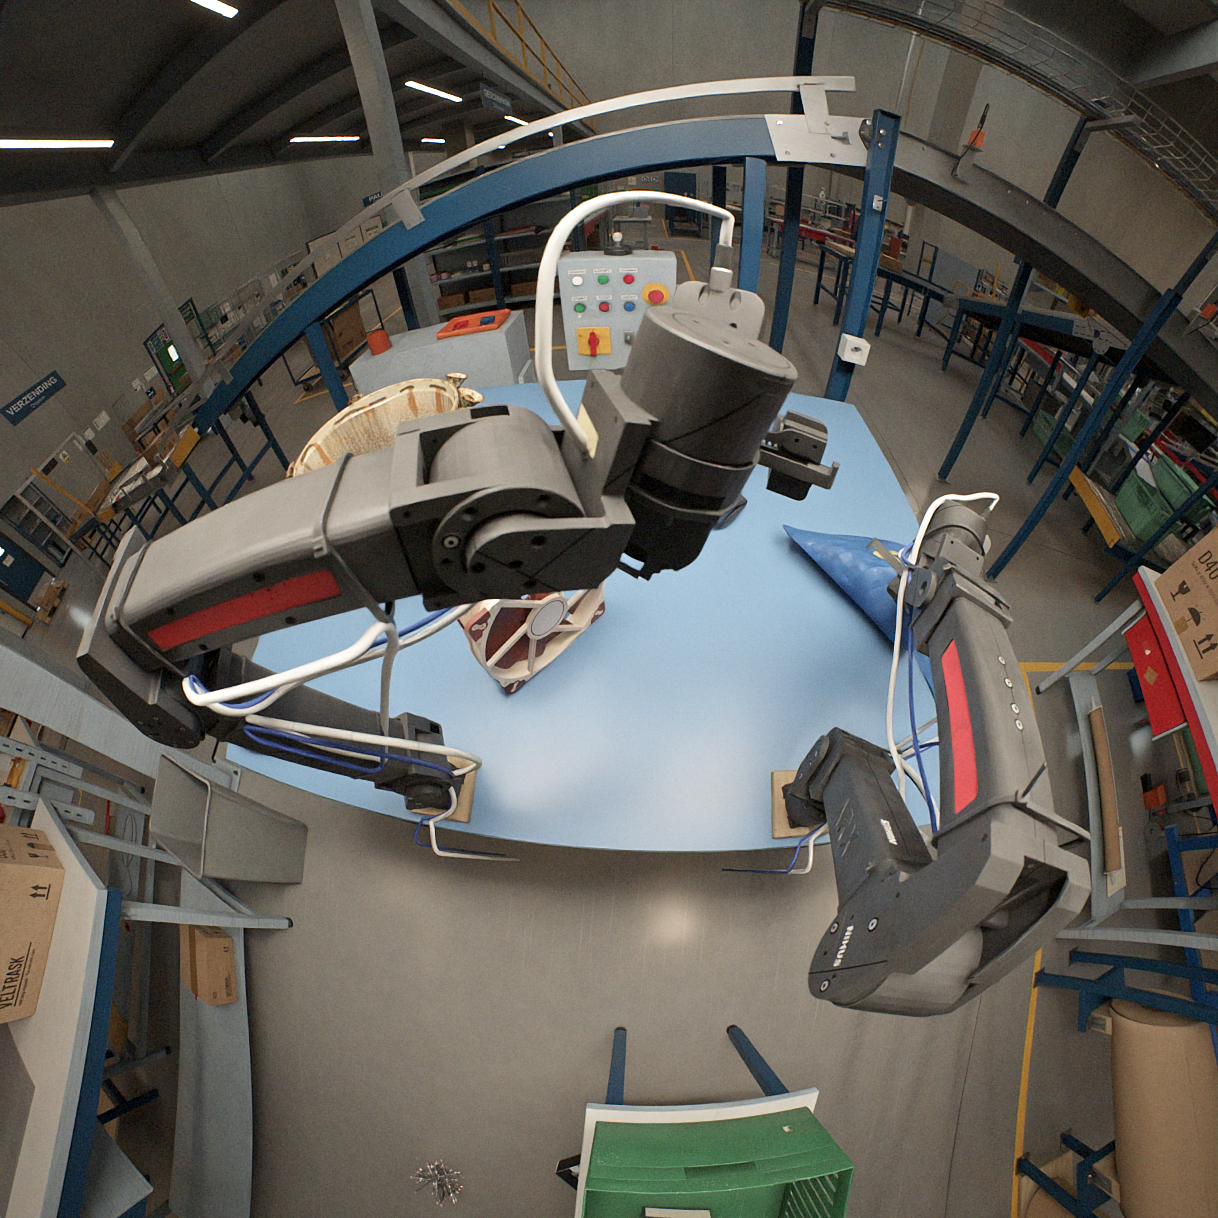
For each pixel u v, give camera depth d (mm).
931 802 209
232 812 808
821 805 379
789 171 782
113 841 524
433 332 1080
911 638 307
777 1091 412
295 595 141
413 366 1076
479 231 2742
